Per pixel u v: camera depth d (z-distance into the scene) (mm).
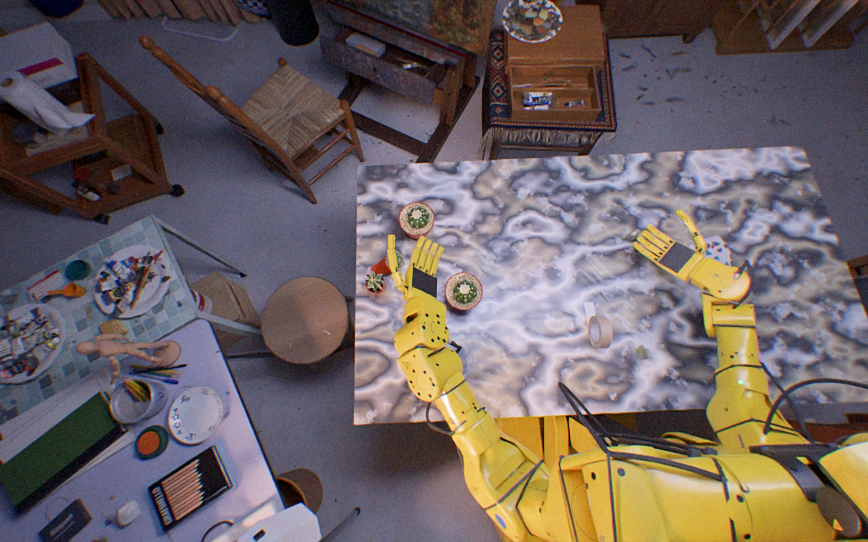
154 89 2371
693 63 2375
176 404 1108
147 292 1263
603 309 1120
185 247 2063
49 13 2344
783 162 1253
